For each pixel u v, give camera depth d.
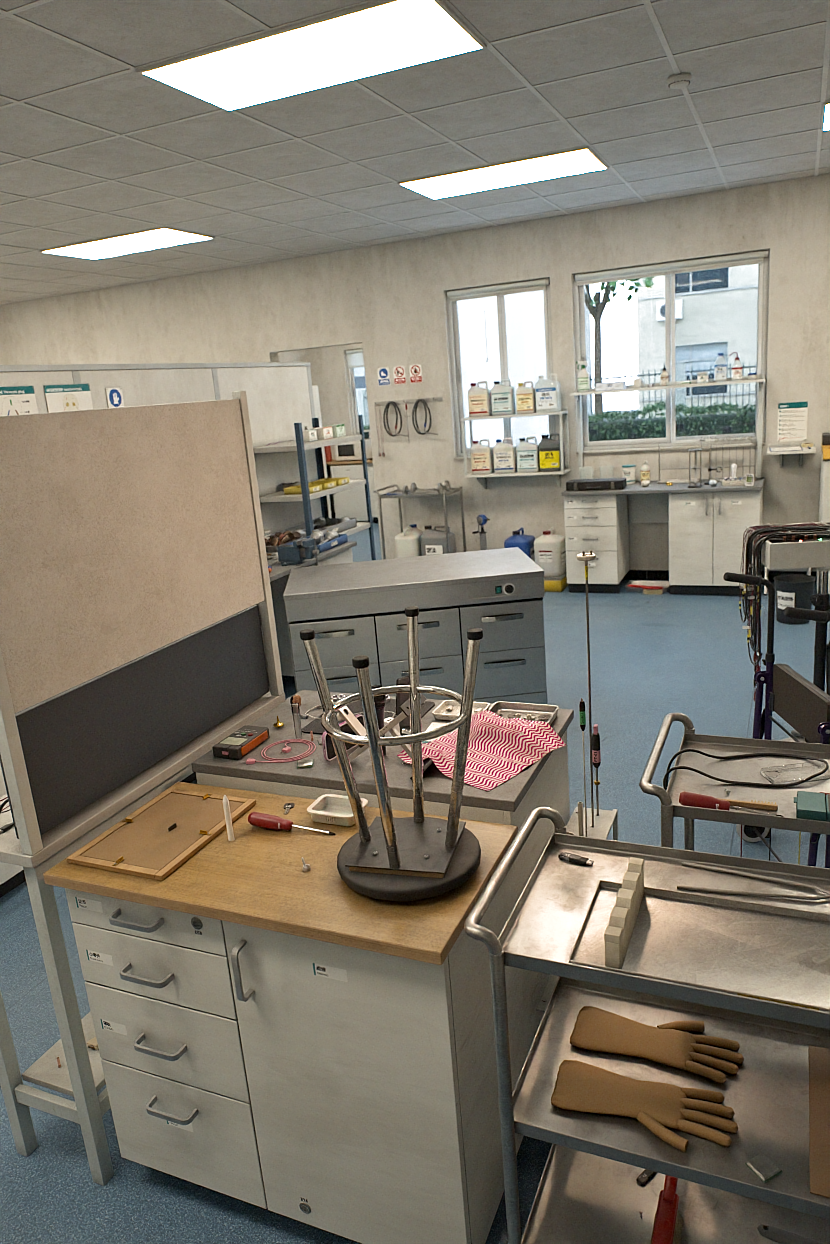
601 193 6.231
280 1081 1.708
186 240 6.618
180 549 2.196
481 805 1.881
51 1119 2.234
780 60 3.754
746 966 1.353
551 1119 1.517
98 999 1.868
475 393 7.409
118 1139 1.977
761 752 2.050
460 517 7.996
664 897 1.548
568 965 1.365
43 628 1.801
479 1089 1.659
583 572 7.093
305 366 6.265
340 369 12.134
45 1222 1.947
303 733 2.319
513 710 2.349
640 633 5.958
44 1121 2.230
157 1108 1.889
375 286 7.726
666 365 7.020
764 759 2.012
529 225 7.073
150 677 2.145
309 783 2.054
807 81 4.070
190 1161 1.893
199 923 1.675
